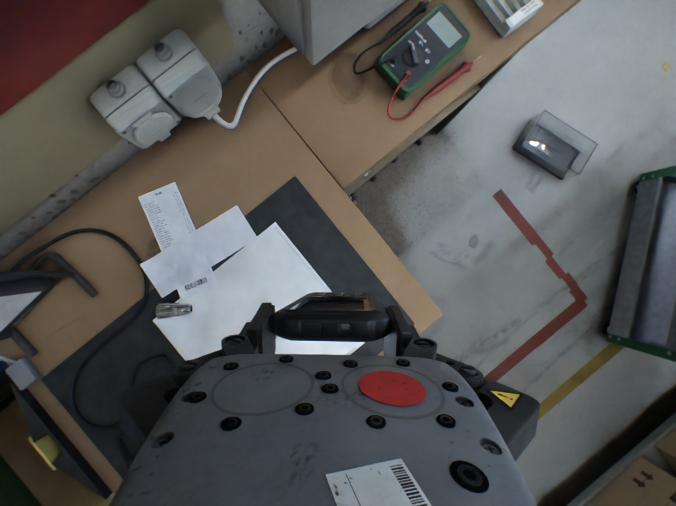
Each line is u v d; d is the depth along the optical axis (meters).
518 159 1.520
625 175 1.531
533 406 0.129
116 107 0.419
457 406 0.103
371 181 1.502
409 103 0.621
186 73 0.423
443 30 0.587
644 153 1.534
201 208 0.609
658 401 1.524
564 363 1.515
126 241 0.605
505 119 1.520
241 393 0.106
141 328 0.602
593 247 1.524
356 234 0.616
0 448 0.999
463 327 1.505
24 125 0.395
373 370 0.121
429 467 0.079
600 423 1.516
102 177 0.602
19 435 1.001
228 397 0.104
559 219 1.521
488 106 1.519
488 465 0.082
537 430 1.509
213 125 0.611
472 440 0.090
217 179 0.610
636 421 1.520
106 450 0.598
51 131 0.427
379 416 0.094
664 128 1.538
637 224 1.420
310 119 0.616
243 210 0.611
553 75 1.528
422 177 1.508
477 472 0.079
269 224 0.609
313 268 0.611
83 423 0.591
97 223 0.604
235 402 0.101
